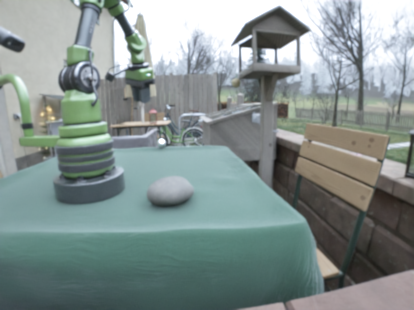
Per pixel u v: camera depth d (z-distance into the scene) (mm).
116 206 444
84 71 440
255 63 1029
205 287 320
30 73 3092
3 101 2612
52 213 397
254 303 335
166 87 5245
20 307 295
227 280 321
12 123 2743
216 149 1065
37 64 3251
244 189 533
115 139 1777
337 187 683
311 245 337
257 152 1682
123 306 316
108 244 304
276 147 1817
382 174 684
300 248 330
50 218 376
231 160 808
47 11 3397
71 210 416
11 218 364
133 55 635
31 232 299
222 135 1626
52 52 3657
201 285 319
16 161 2815
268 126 1247
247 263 320
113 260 298
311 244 337
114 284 302
